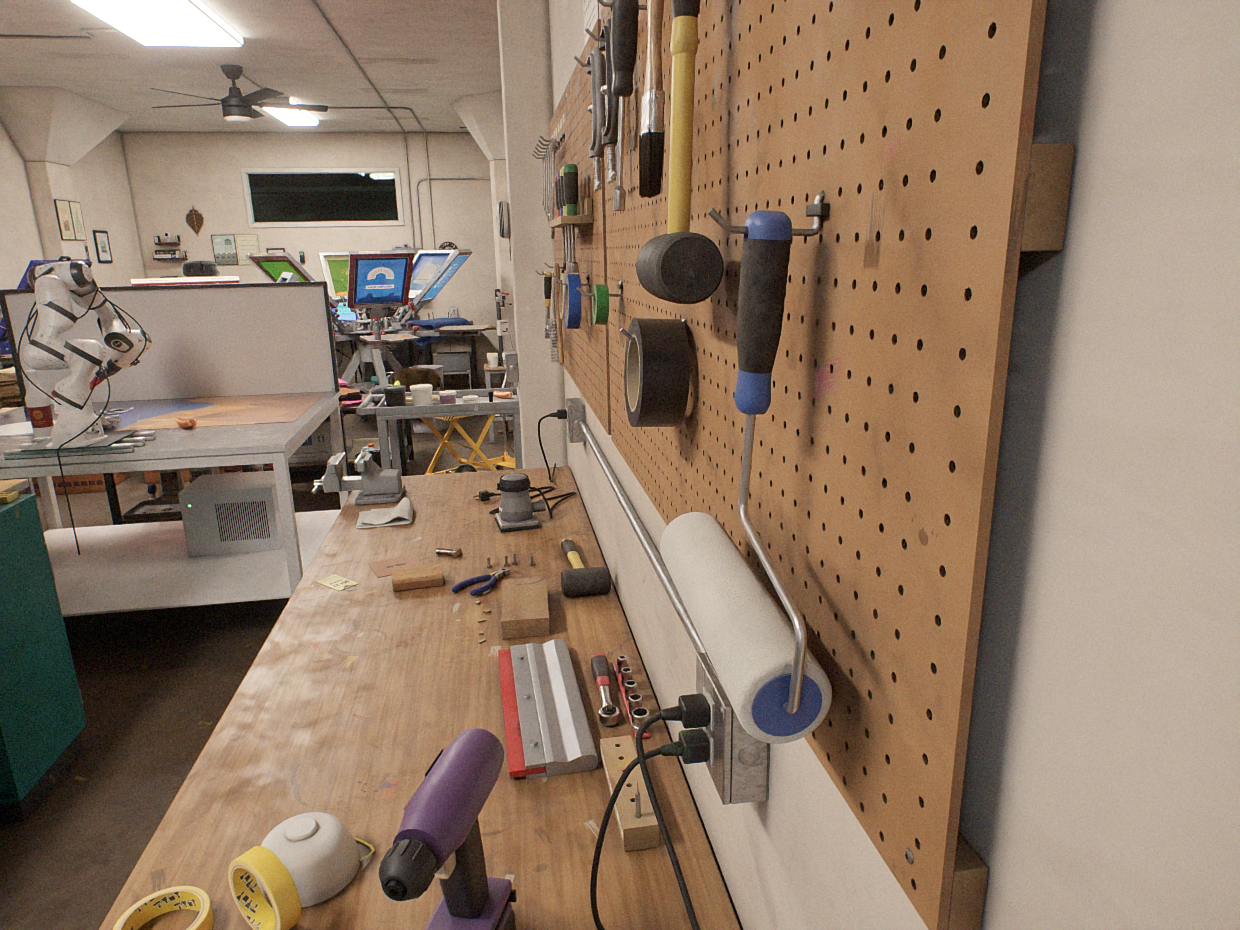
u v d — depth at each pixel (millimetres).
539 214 2684
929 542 388
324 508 5327
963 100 339
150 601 3358
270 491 3839
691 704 767
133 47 5389
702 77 732
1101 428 308
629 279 1187
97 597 3409
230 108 5972
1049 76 324
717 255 639
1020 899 377
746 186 628
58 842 2314
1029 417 349
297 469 5873
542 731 1195
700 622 548
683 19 625
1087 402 314
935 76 358
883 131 410
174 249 9185
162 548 3971
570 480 2581
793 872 698
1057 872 349
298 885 905
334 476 2382
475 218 9726
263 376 4322
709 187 732
